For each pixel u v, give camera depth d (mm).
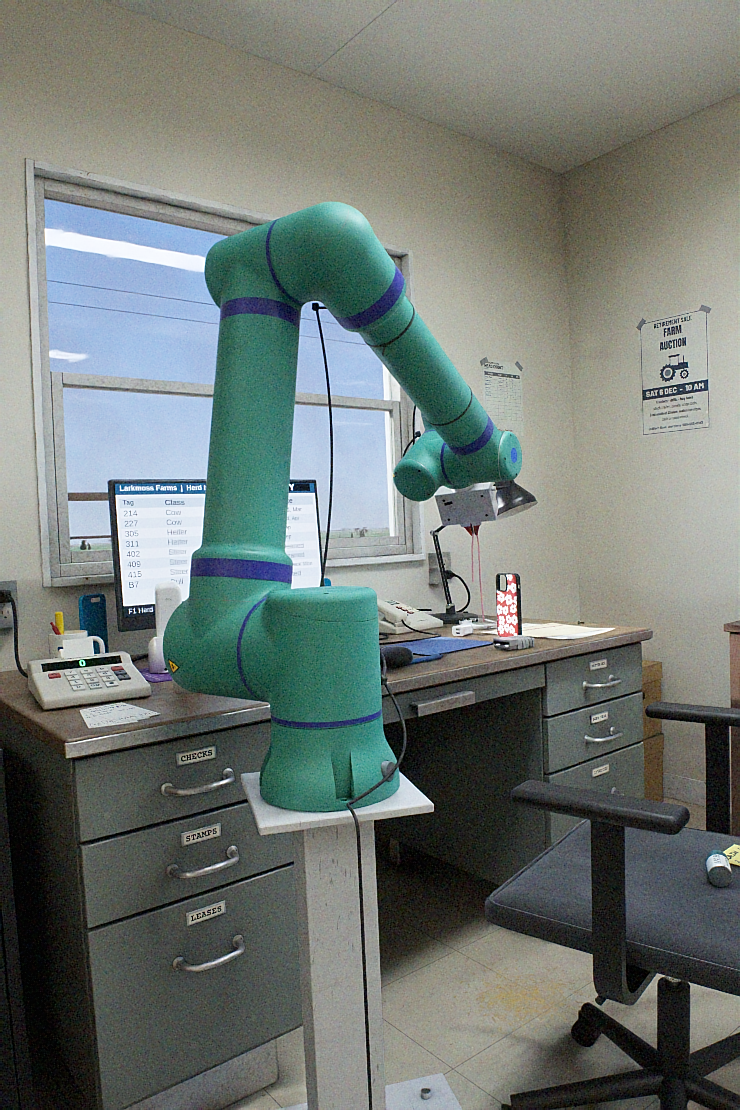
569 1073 1411
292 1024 1387
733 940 1016
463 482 1602
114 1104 1182
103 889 1177
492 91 2453
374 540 2528
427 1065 1456
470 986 1714
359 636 1040
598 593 3054
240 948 1283
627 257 2863
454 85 2412
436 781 2142
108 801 1183
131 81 1985
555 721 1838
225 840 1306
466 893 2169
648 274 2799
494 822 1974
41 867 1349
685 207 2667
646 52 2254
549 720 1824
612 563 2996
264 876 1352
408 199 2572
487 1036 1534
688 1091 1205
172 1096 1293
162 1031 1233
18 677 1680
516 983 1716
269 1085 1416
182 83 2073
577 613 3122
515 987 1701
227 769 1306
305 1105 1342
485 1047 1500
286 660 1036
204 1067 1279
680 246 2692
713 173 2577
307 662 1023
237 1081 1370
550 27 2128
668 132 2695
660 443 2804
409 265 2567
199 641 1139
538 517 2974
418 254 2599
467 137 2744
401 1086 1382
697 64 2318
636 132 2743
